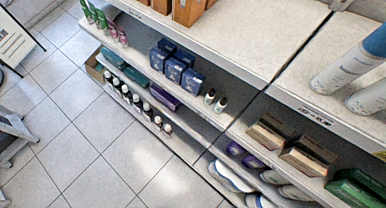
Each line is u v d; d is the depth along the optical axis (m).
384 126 0.337
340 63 0.320
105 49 1.165
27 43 1.897
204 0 0.473
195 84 0.644
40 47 2.110
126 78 1.157
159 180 1.327
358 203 0.474
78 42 2.024
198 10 0.484
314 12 0.455
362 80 0.374
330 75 0.341
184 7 0.467
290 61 0.456
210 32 0.491
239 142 0.639
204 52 0.489
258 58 0.436
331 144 0.570
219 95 0.699
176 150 1.240
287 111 0.631
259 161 0.706
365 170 0.530
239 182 0.932
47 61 2.003
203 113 0.685
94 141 1.539
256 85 0.439
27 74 1.985
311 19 0.449
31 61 2.050
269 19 0.472
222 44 0.470
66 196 1.410
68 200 1.395
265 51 0.440
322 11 0.452
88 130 1.589
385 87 0.297
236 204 1.062
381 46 0.264
